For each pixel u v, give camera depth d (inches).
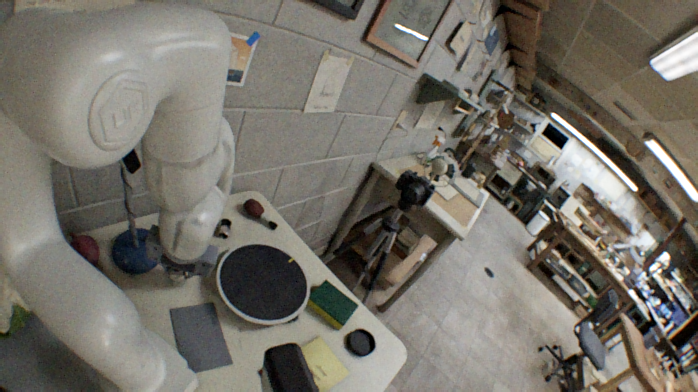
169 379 9.77
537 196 181.86
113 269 14.72
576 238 95.92
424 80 45.37
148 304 14.56
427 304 67.98
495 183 204.43
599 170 146.01
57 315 4.28
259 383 14.28
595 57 58.94
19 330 6.62
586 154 151.31
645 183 119.83
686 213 64.04
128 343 5.87
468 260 96.10
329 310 20.44
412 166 59.95
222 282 17.67
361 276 51.00
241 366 14.71
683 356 50.98
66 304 4.57
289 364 4.51
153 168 7.43
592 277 141.37
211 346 14.72
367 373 18.09
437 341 58.29
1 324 4.96
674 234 71.08
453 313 68.85
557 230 161.27
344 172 46.78
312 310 21.11
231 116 21.99
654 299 105.95
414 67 38.31
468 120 90.11
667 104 39.38
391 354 20.39
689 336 57.65
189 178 8.16
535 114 172.26
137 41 3.38
